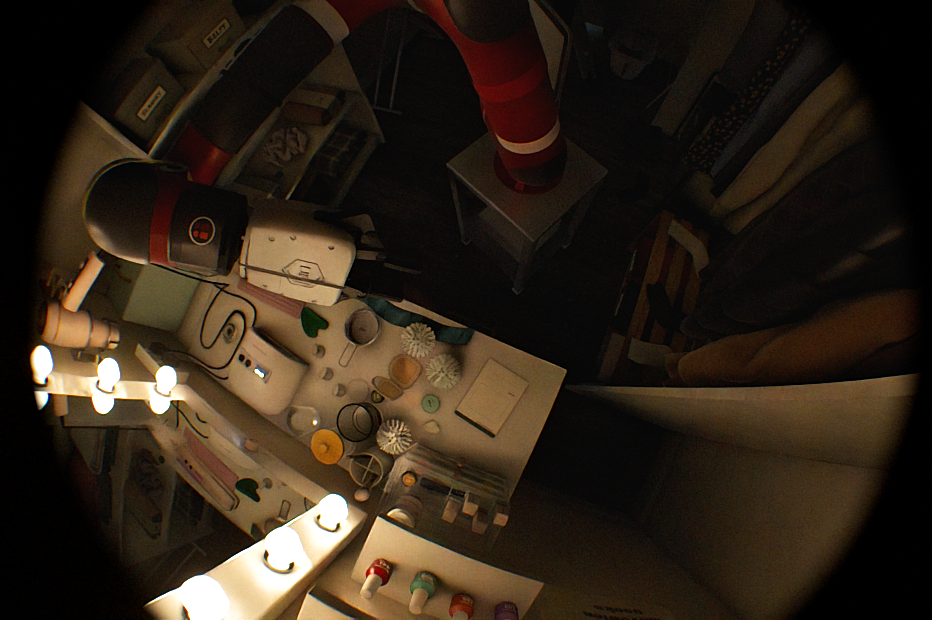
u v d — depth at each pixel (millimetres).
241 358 726
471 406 769
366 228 305
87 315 396
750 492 739
